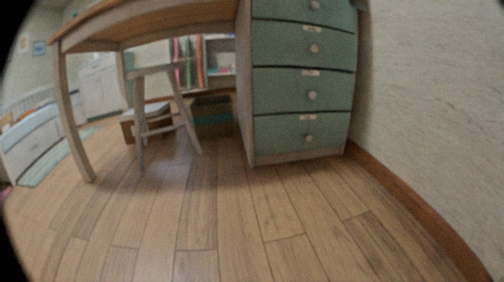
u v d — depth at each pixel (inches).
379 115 22.79
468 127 8.73
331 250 14.39
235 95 85.79
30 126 17.85
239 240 15.88
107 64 53.14
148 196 20.44
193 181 24.36
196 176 25.51
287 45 19.93
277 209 19.94
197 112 34.64
